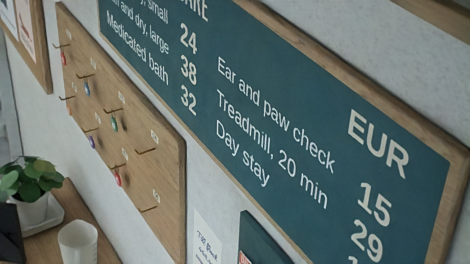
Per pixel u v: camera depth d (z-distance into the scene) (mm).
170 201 1320
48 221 1886
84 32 1546
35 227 1869
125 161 1504
